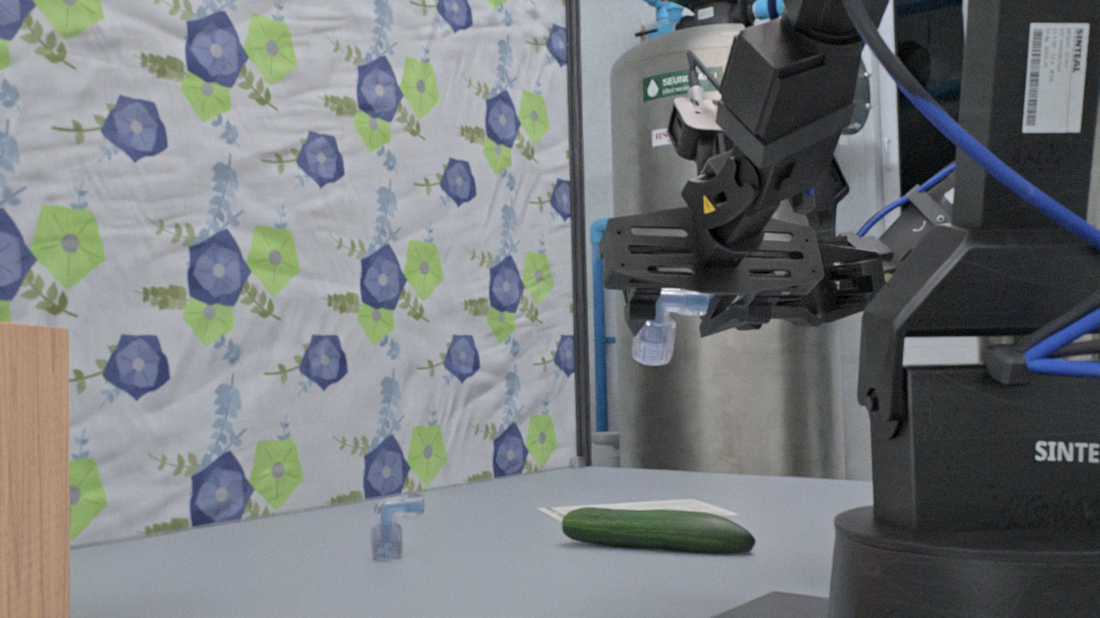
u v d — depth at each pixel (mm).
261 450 1333
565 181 1859
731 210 639
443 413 1593
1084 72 367
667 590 873
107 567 1031
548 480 1658
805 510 1287
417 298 1560
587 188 3237
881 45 349
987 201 371
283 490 1356
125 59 1210
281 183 1375
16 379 626
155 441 1219
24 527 636
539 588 892
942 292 370
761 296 743
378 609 831
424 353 1567
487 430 1669
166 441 1230
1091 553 334
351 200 1468
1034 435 380
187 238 1263
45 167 1132
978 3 370
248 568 1009
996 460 378
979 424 378
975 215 375
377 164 1509
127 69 1212
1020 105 366
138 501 1199
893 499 388
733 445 2142
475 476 1642
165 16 1253
